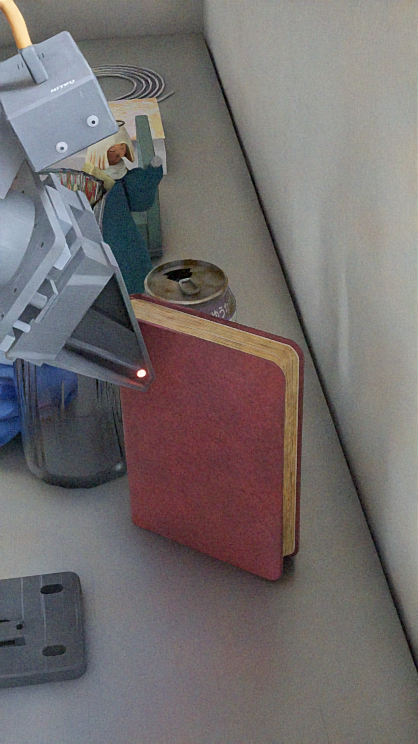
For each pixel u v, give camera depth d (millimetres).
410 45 549
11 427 798
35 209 579
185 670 641
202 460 666
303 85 830
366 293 693
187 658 648
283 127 934
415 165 560
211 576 698
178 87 1311
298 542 696
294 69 860
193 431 656
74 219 584
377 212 646
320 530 727
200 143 1190
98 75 1342
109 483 769
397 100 581
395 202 604
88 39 1465
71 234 572
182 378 637
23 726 615
